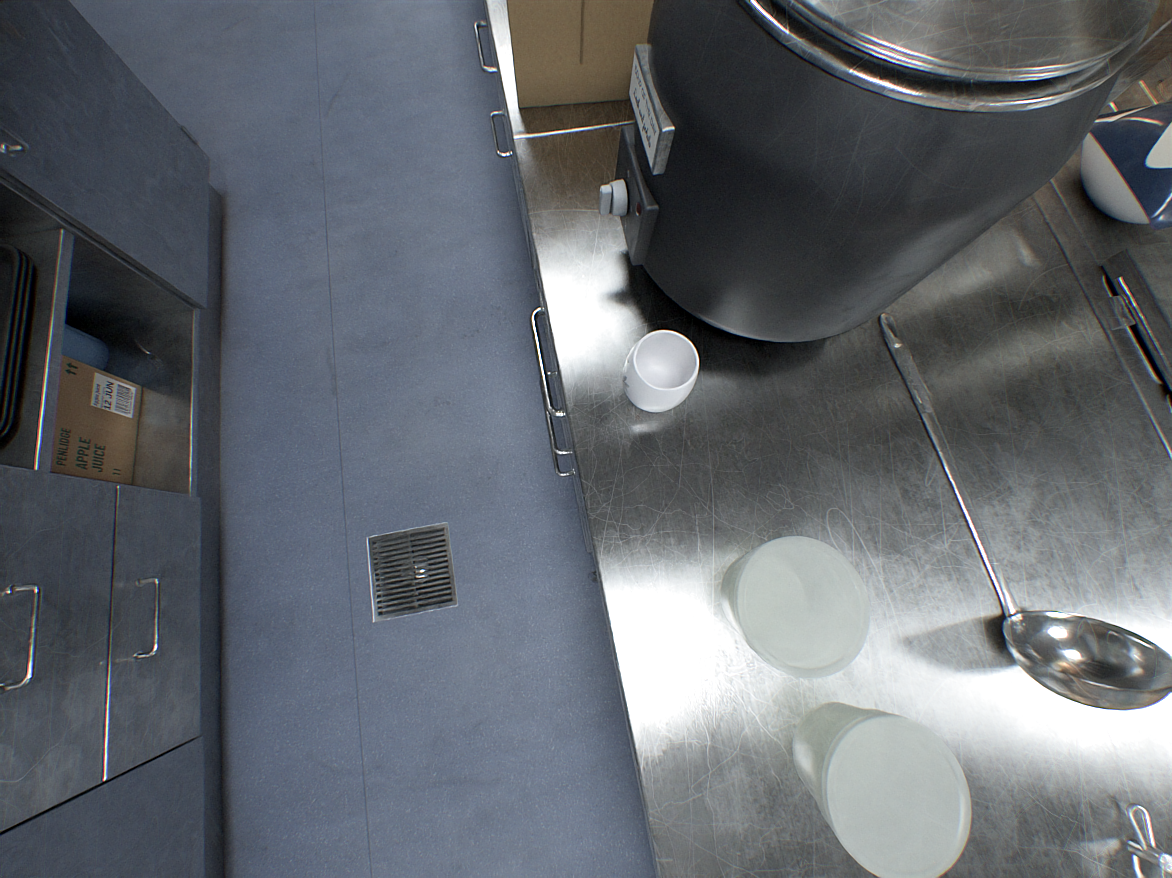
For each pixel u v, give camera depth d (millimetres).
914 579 441
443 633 1255
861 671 419
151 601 980
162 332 1284
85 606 843
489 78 1764
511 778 1170
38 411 858
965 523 455
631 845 1137
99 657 851
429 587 1326
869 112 245
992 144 249
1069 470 471
